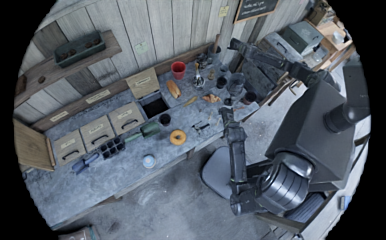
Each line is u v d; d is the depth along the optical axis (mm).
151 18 805
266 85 1456
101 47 647
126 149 943
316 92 426
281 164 384
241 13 1117
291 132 421
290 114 527
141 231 1461
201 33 1105
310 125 378
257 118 2042
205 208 1587
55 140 919
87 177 860
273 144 495
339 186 409
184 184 1672
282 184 349
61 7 534
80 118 1003
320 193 1475
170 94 1116
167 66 1148
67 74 620
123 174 884
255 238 1483
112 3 632
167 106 1157
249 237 1486
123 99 1078
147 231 1465
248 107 1110
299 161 363
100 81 967
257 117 2048
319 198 1461
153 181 1666
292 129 428
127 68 1008
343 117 327
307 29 1523
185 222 1523
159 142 972
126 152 935
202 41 1183
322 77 495
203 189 1662
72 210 780
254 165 1140
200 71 1214
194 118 1051
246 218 1563
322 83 439
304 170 353
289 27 1502
